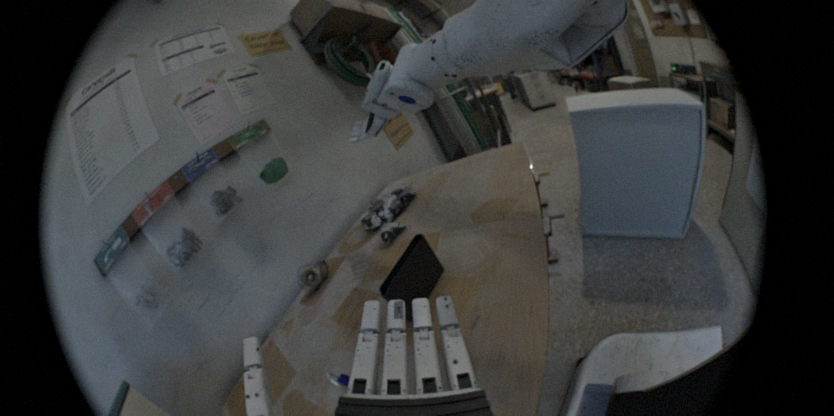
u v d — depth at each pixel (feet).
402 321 0.465
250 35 1.451
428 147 4.679
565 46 0.389
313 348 1.093
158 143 0.830
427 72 0.753
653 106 0.997
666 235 1.611
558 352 1.975
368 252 1.752
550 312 2.530
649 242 1.905
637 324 1.354
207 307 1.109
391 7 5.020
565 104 9.098
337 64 2.307
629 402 0.321
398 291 0.878
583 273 2.603
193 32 0.794
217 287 1.230
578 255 2.908
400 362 0.352
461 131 4.860
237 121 1.498
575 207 3.730
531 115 10.309
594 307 2.071
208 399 0.773
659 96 0.941
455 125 4.847
